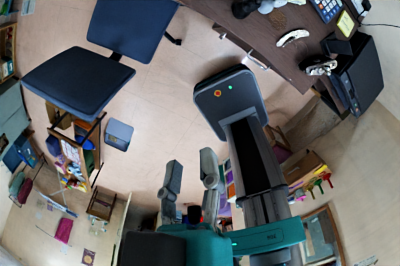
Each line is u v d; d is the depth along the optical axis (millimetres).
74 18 657
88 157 1458
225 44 980
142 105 1341
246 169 793
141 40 569
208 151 127
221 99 1019
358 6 157
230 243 81
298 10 264
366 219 423
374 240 280
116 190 2717
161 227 85
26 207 1265
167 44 971
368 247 291
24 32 458
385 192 367
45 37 656
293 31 307
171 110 1391
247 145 910
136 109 1369
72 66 371
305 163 834
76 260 1432
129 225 5589
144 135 1610
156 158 1895
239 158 873
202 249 59
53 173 2298
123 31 528
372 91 385
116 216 2759
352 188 632
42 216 1496
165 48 992
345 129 839
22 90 953
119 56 660
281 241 303
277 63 391
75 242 1711
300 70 398
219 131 1223
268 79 1167
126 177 2284
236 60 1067
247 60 1062
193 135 1616
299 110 1379
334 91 572
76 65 387
